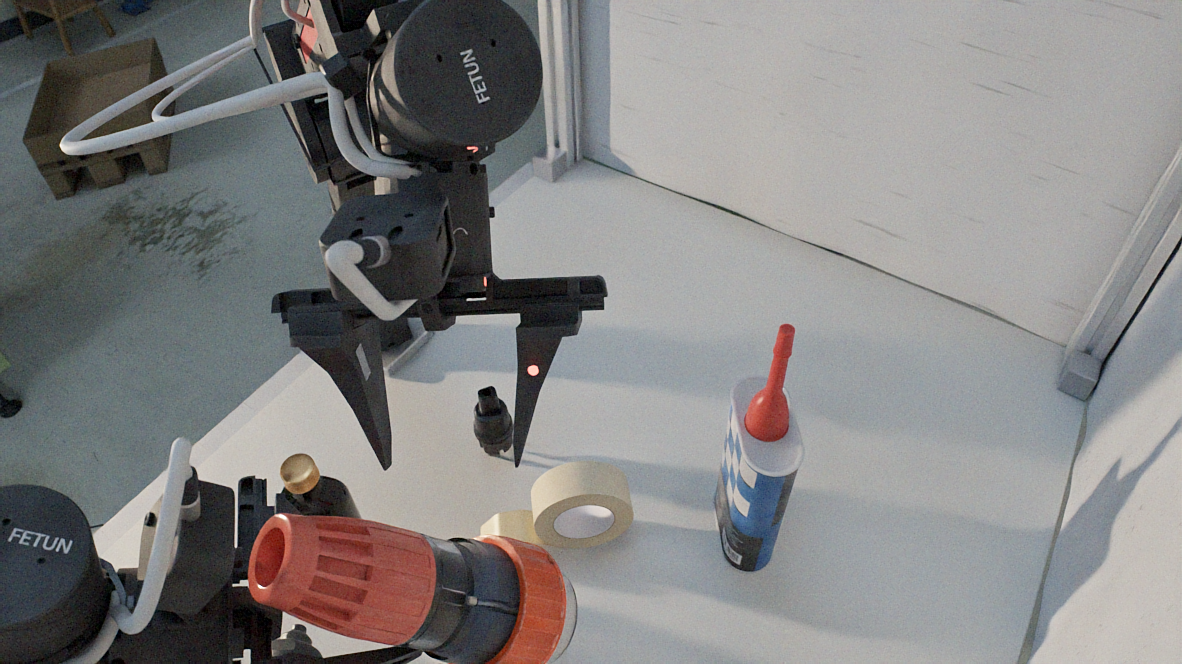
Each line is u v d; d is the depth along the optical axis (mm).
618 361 906
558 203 1114
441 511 770
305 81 329
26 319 2054
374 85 337
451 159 359
